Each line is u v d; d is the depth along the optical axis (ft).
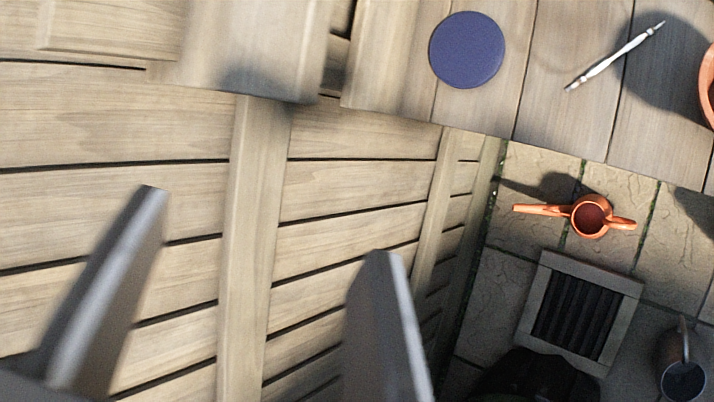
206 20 0.910
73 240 1.216
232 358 1.880
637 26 1.190
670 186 3.319
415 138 2.846
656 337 3.497
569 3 1.322
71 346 0.176
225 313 1.783
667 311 3.434
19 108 0.944
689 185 1.162
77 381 0.176
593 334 3.903
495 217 4.449
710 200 3.089
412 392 0.243
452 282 4.323
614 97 1.284
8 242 1.021
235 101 1.584
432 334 4.458
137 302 0.293
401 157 2.801
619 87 1.269
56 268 1.160
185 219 1.579
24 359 0.180
